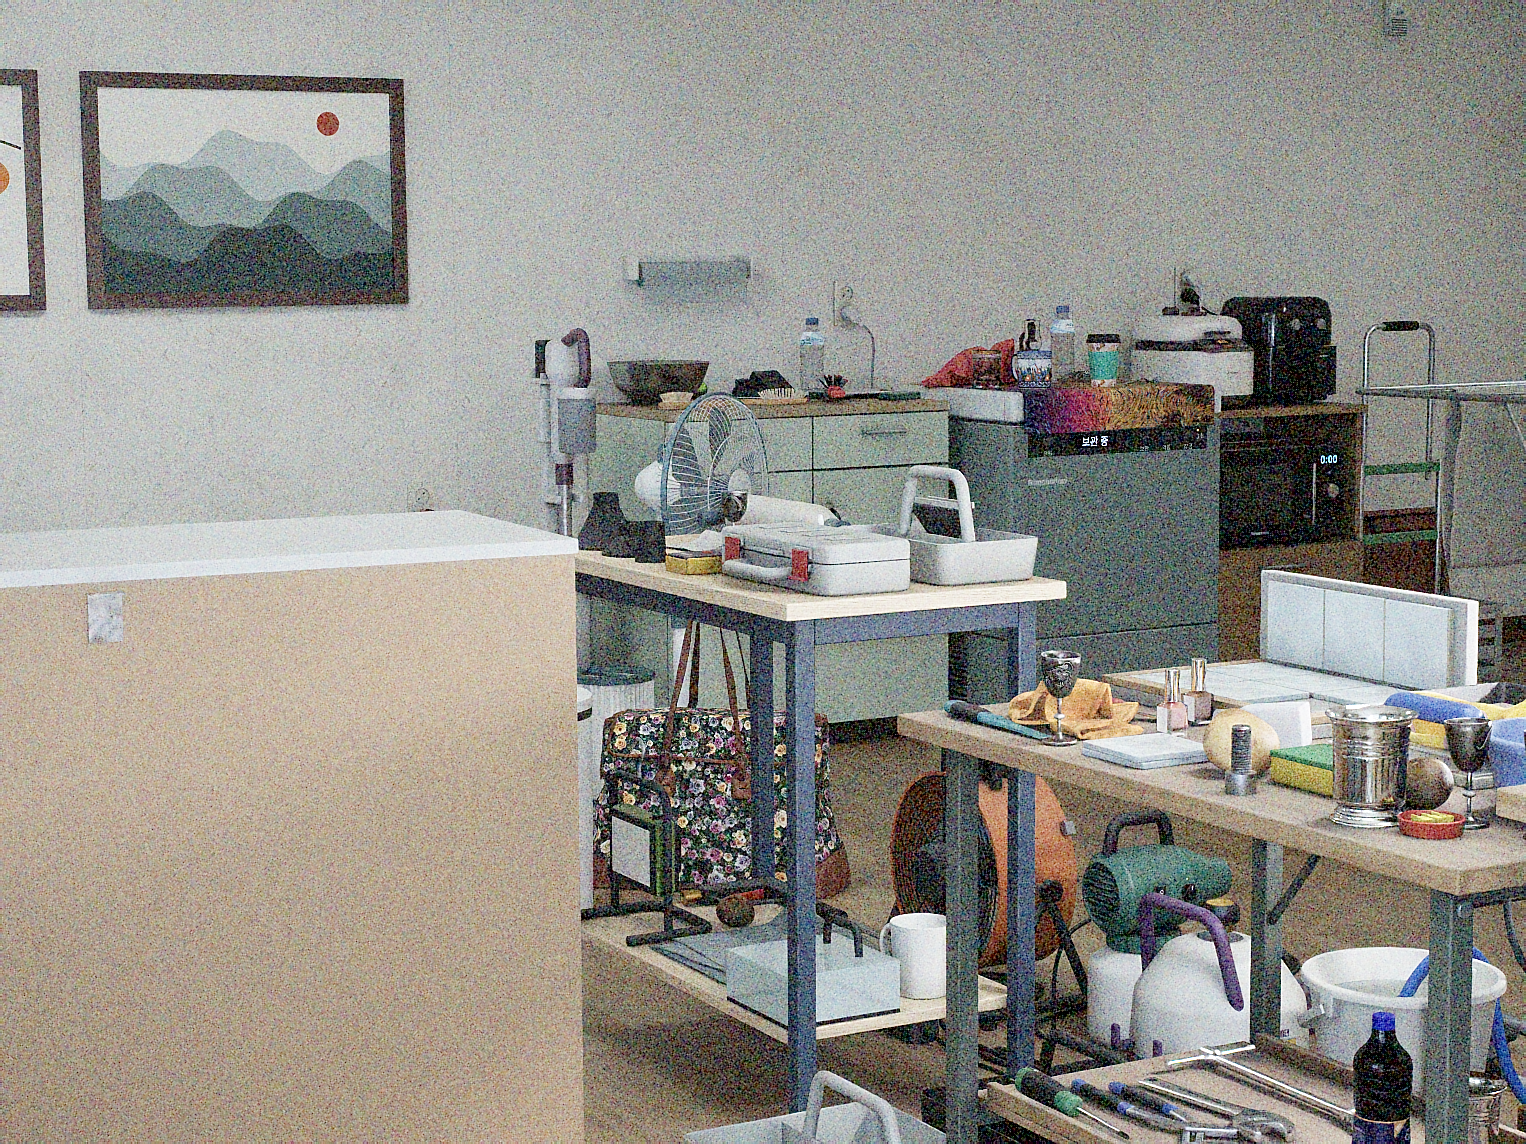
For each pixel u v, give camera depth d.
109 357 6.255
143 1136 3.259
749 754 5.239
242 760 3.265
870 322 7.239
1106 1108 3.038
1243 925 4.970
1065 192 7.503
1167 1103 3.016
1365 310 8.068
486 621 3.384
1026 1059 3.854
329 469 6.541
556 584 3.420
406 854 3.369
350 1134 3.374
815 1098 3.456
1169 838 4.244
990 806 4.384
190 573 3.213
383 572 3.318
